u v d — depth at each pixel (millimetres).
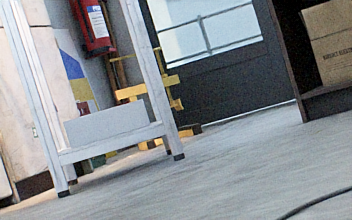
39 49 3002
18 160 2684
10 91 2747
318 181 1204
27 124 2792
